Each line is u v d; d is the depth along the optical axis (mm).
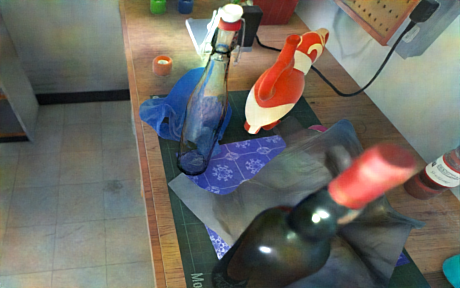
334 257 367
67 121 1920
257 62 723
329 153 421
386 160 141
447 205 488
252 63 720
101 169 1692
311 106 629
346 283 370
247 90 651
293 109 617
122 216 1515
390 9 567
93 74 1840
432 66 519
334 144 425
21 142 1801
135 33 790
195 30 783
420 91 544
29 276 1323
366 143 568
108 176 1664
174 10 875
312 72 704
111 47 1693
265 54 745
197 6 894
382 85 620
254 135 569
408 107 569
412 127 565
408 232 373
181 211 465
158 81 668
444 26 485
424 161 544
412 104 561
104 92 1969
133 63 707
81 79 1863
